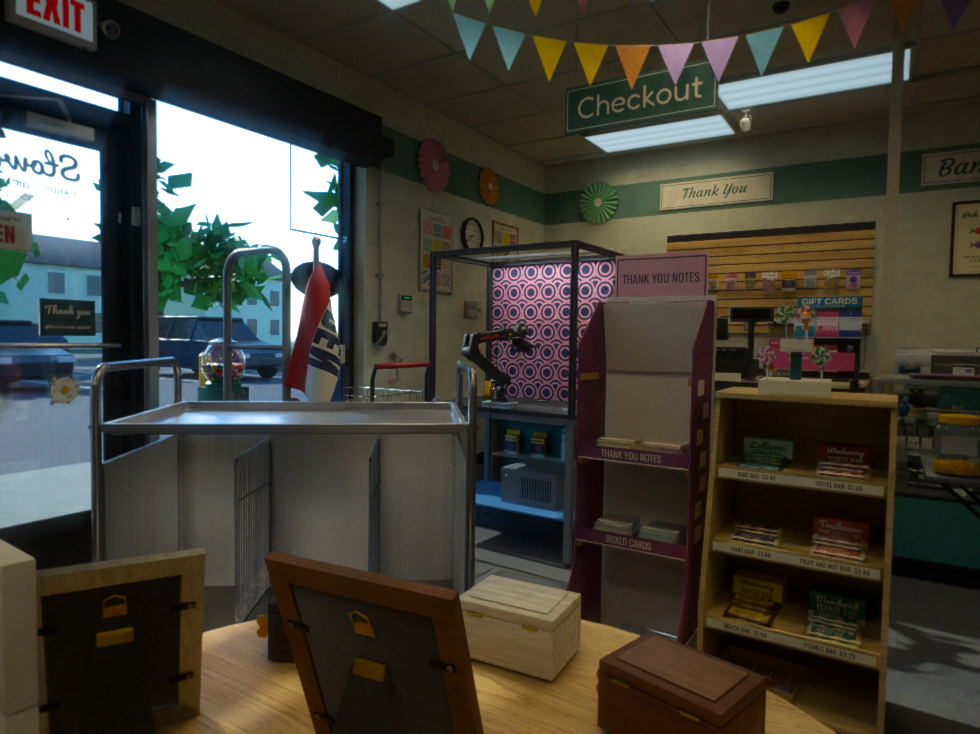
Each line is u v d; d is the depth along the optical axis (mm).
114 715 547
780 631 1832
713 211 5730
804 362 3217
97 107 3009
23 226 2820
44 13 2547
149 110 3136
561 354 3819
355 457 2270
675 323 2314
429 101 4842
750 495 2233
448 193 5204
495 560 3274
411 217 4821
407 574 2311
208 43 3204
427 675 465
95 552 1633
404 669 474
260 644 784
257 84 3456
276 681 701
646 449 2206
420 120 4867
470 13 3513
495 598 752
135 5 3042
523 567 3180
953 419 1644
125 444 3232
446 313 5242
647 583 2450
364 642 483
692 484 2115
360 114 4119
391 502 2292
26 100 2798
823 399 1861
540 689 693
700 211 5790
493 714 646
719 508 2073
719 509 2074
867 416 2038
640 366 2421
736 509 2259
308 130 3764
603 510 2536
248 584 1962
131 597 559
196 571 578
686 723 553
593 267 3687
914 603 2812
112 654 557
